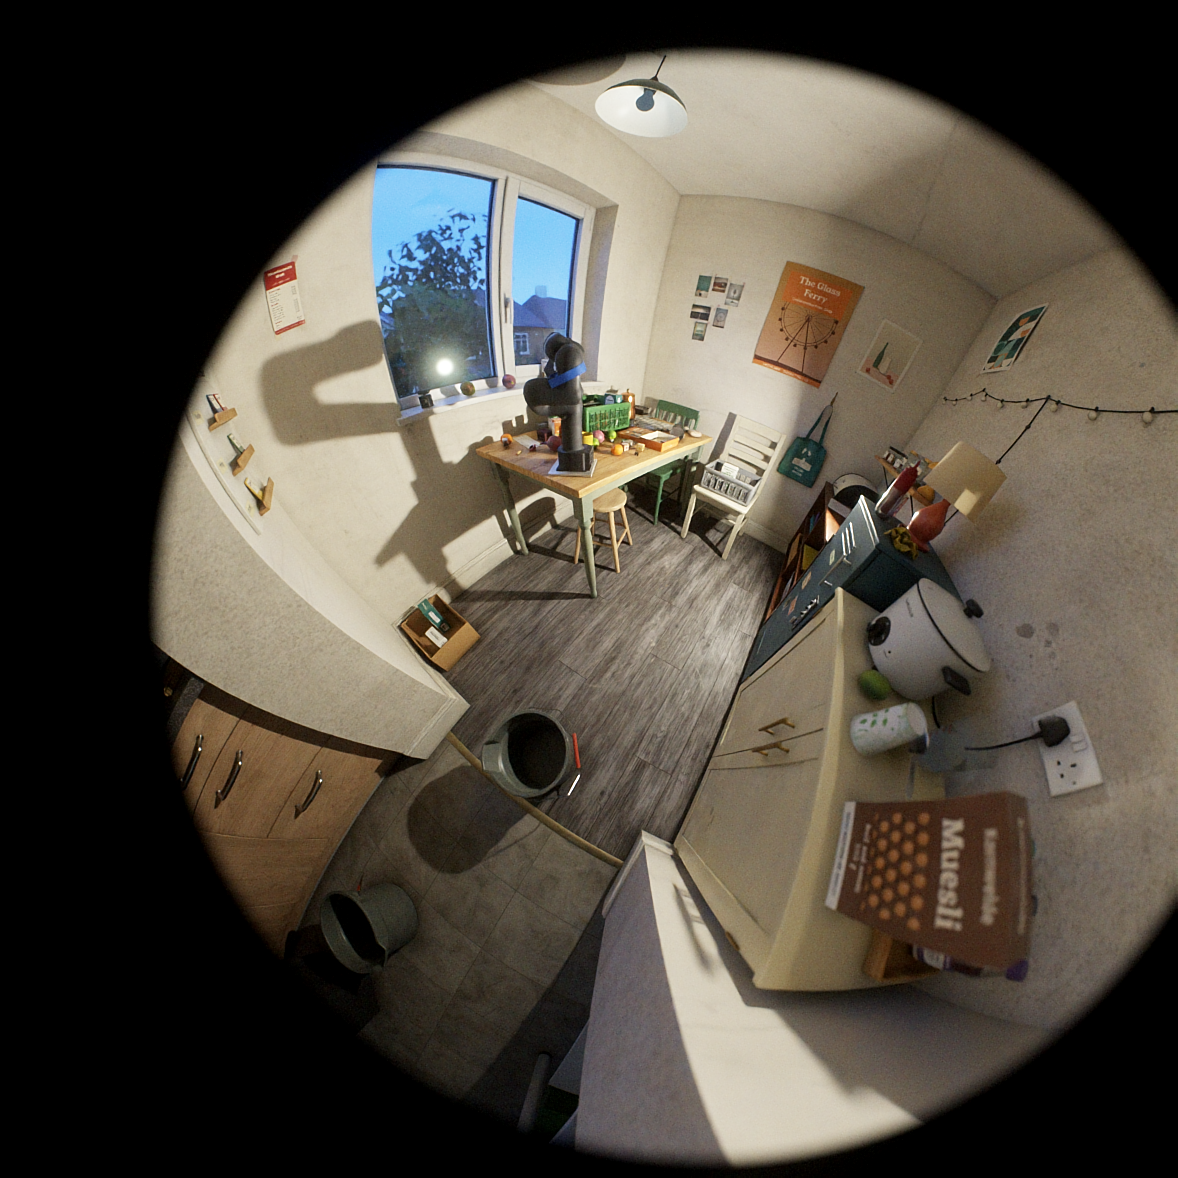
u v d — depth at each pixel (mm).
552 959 364
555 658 1103
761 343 1140
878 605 610
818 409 1318
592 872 624
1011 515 407
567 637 1187
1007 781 227
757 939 186
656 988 123
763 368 1260
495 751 638
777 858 284
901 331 777
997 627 384
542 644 1121
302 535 269
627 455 1044
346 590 451
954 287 456
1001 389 449
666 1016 82
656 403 1684
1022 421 368
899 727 284
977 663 300
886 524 626
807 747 401
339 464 324
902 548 509
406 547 719
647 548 1756
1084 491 199
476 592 1155
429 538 818
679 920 271
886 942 138
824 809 276
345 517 417
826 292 789
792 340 1068
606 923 425
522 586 1277
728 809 543
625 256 689
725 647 1424
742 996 118
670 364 1424
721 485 1592
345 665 306
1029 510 349
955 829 132
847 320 863
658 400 1661
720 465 1700
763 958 148
